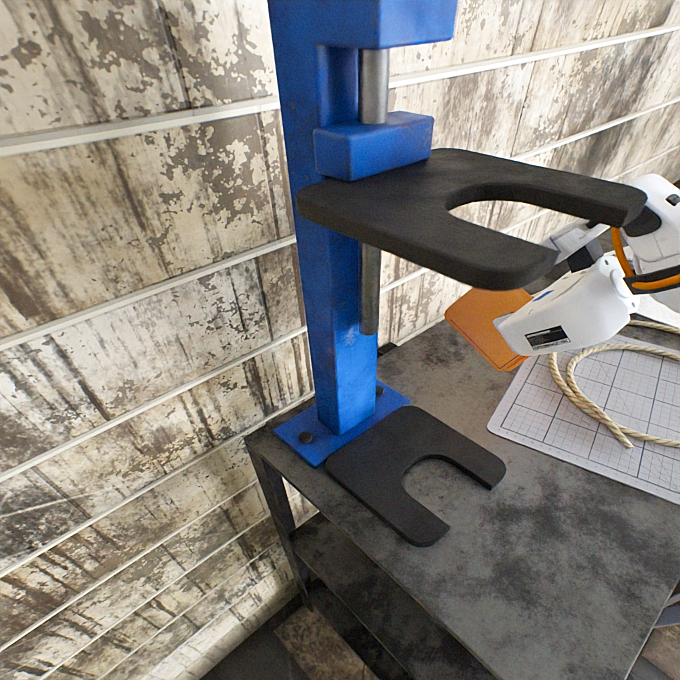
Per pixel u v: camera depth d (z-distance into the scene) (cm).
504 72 52.8
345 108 27.9
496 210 70.4
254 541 81.2
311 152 29.3
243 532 76.3
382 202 24.9
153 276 37.9
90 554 53.2
